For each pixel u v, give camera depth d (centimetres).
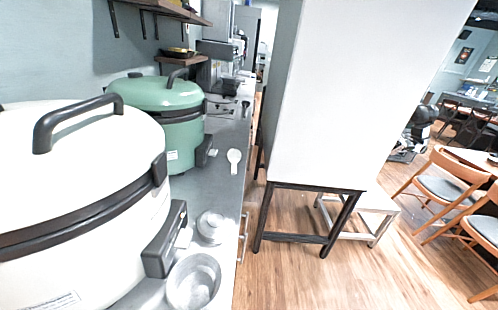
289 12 89.8
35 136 22.1
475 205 141.8
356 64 73.7
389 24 67.1
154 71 117.9
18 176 20.4
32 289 24.4
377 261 147.5
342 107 82.3
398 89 78.5
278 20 133.1
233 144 99.4
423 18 66.3
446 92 605.0
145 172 30.6
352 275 135.2
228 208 60.9
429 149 376.6
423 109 100.6
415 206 213.3
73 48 64.6
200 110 67.5
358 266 141.8
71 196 22.2
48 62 57.4
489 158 164.0
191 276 39.4
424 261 153.1
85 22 67.8
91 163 24.4
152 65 114.8
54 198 21.3
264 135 137.0
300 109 82.7
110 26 79.2
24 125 27.0
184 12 95.2
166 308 36.8
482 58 560.4
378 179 252.7
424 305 124.3
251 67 357.0
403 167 293.1
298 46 70.5
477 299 126.4
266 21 534.8
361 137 89.6
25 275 23.0
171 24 132.2
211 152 77.9
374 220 185.6
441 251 164.0
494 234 127.9
